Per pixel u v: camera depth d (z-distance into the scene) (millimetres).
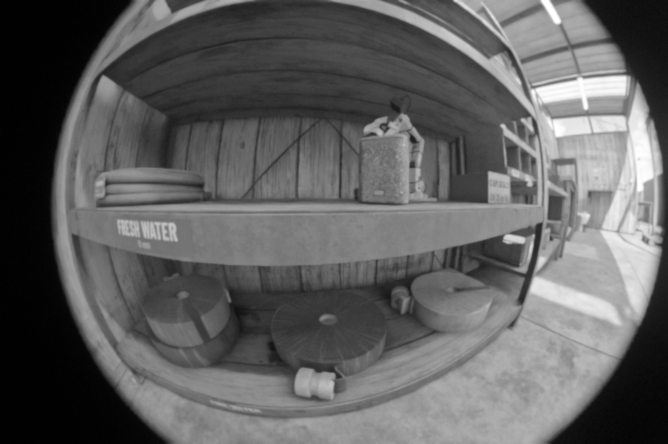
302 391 202
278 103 574
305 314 455
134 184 137
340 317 456
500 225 283
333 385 223
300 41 272
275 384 232
